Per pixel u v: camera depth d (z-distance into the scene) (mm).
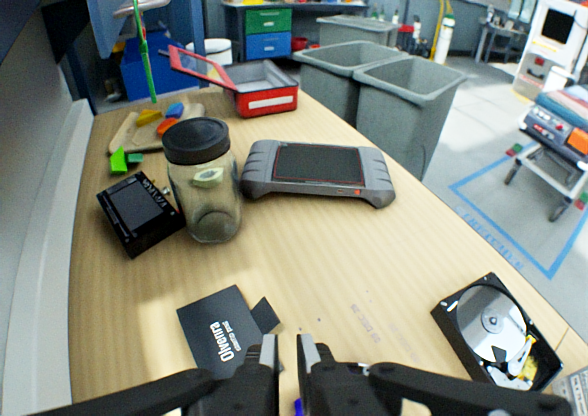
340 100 978
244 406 51
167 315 277
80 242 343
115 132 579
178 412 202
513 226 1498
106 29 126
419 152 992
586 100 1296
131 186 398
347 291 308
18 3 94
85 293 285
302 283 316
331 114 642
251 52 2775
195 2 668
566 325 243
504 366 210
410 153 919
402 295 302
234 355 235
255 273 325
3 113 266
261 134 565
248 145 534
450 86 829
